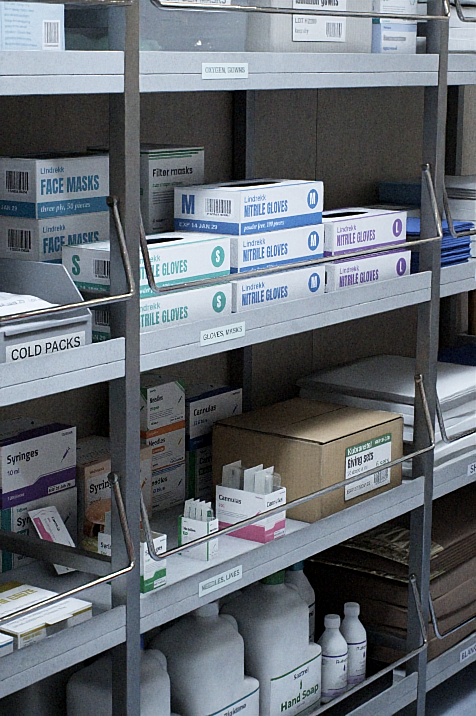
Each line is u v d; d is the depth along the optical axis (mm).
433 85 2735
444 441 2888
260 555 2463
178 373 2979
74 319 2078
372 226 2691
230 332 2323
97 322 2227
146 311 2221
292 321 2457
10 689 2020
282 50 2415
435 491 2923
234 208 2382
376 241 2708
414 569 2925
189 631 2544
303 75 2400
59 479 2496
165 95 2847
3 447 2382
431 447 2838
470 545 3176
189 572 2428
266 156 3131
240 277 2286
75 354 2046
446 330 3785
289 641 2684
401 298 2731
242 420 2796
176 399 2754
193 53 2172
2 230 2310
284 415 2837
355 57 2515
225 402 2871
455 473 2982
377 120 3462
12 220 2296
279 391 3271
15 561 2437
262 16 2391
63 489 2507
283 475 2704
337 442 2684
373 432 2776
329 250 2603
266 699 2671
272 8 2272
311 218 2549
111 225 2110
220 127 2994
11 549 2320
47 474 2471
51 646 2076
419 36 2761
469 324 3855
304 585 2937
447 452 3020
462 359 3475
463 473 3010
